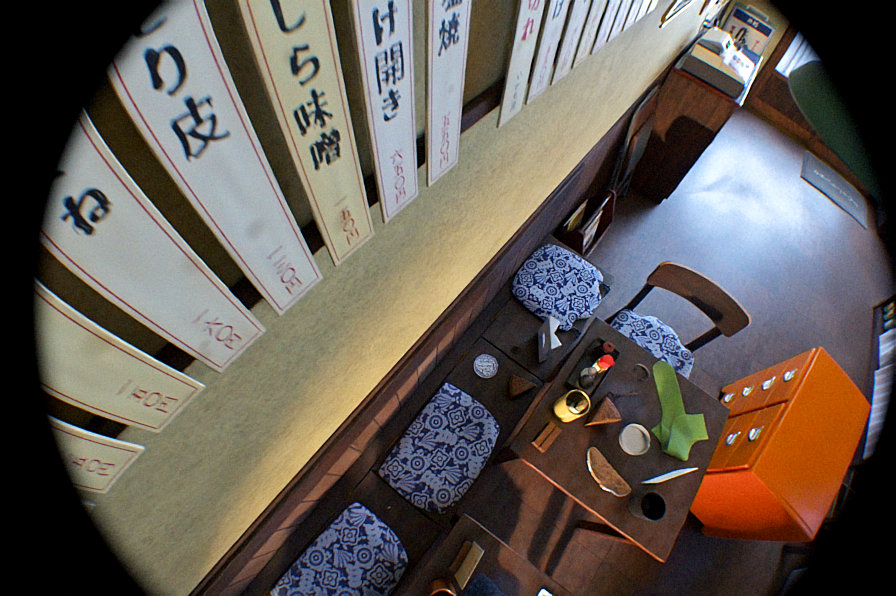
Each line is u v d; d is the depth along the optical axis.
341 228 0.394
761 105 3.415
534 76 0.554
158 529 0.469
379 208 0.485
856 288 2.558
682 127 2.169
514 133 0.709
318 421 0.777
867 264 2.706
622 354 1.342
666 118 2.193
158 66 0.167
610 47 0.862
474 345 1.591
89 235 0.185
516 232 1.239
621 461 1.173
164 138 0.195
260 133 0.276
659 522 1.097
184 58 0.176
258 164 0.263
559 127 0.929
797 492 1.179
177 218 0.258
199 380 0.385
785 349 2.234
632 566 1.627
